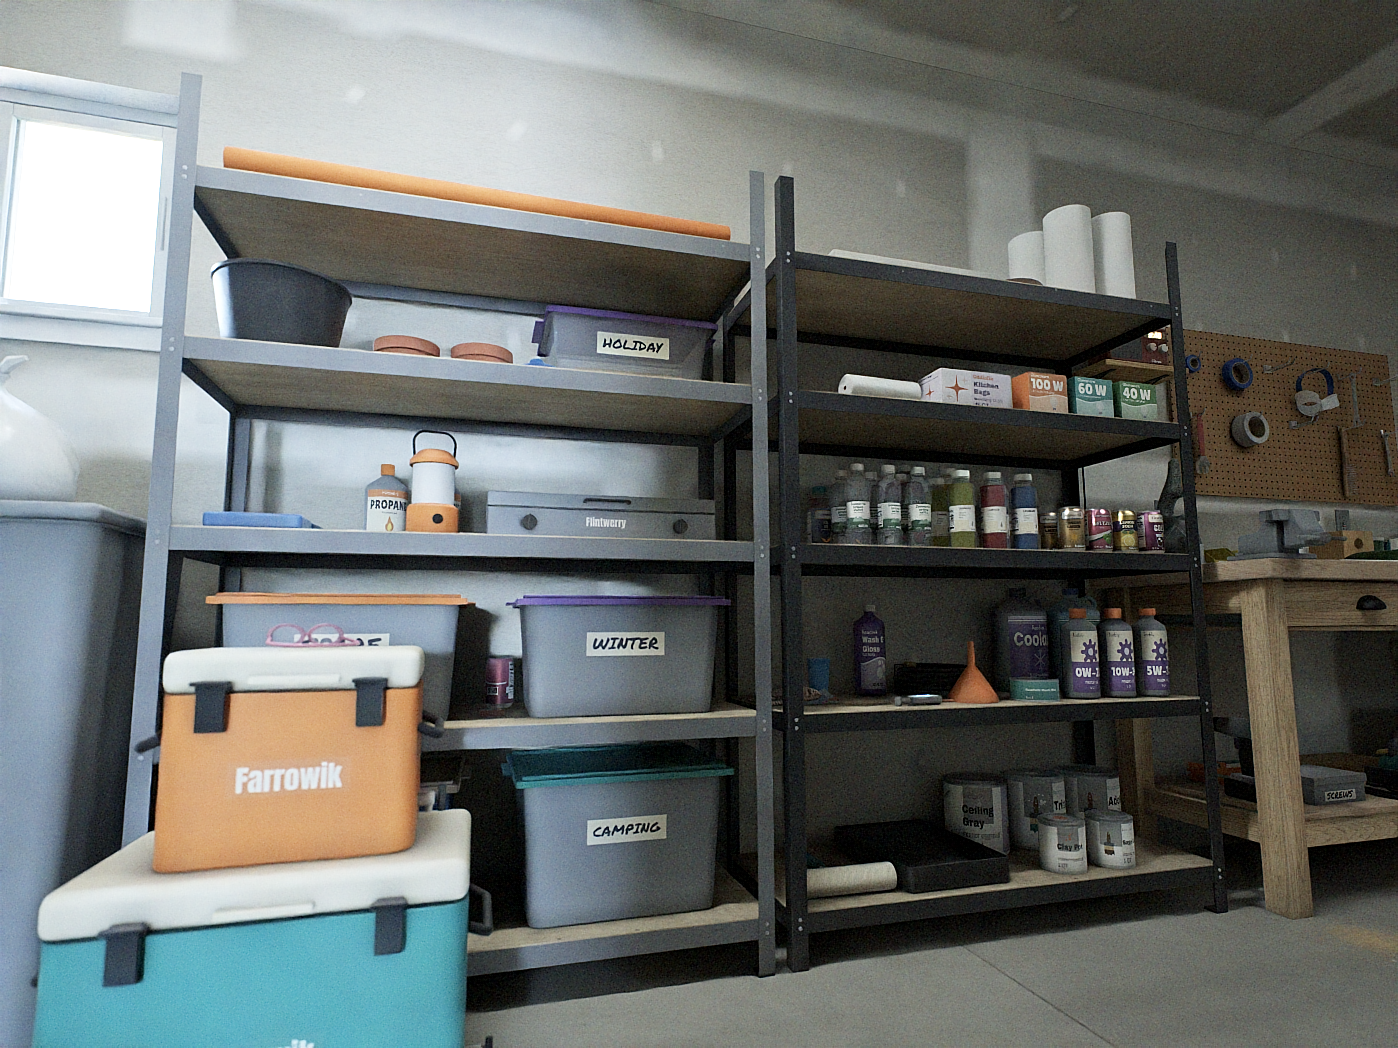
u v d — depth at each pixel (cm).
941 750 229.1
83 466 175.5
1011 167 260.4
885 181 245.5
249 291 146.8
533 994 152.5
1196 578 203.3
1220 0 229.5
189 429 182.3
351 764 111.8
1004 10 232.8
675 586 211.5
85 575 126.9
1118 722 242.0
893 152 247.6
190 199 144.8
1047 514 208.0
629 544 161.7
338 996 103.1
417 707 117.5
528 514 165.1
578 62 220.3
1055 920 189.6
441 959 107.1
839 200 239.9
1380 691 282.2
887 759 223.8
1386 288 307.2
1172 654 257.3
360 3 204.6
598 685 162.9
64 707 124.6
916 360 241.5
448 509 156.7
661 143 224.9
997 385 196.8
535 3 218.5
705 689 169.2
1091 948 173.2
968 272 199.2
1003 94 262.9
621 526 172.4
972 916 192.3
